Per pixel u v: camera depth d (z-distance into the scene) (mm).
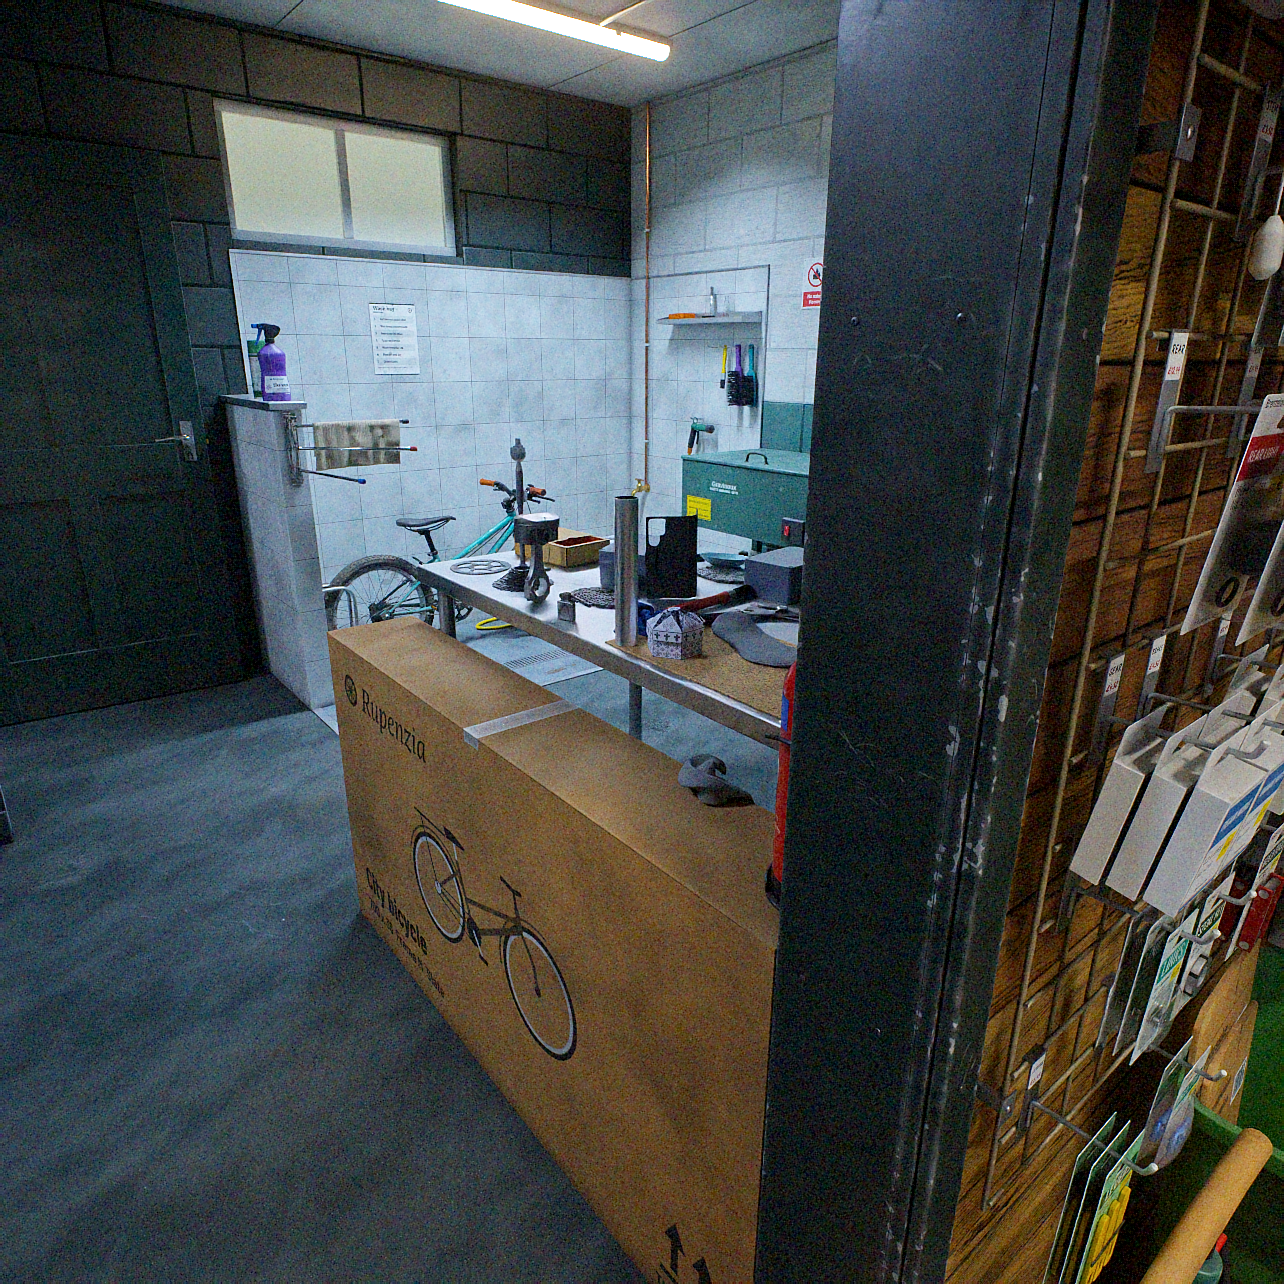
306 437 3667
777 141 3603
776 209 3679
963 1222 856
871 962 724
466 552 3869
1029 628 577
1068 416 537
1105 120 477
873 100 567
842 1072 780
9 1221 1369
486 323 4051
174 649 3419
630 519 1369
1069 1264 728
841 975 756
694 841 1092
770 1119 881
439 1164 1469
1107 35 458
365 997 1847
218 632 3497
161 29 3016
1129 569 702
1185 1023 1259
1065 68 473
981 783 609
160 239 3034
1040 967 807
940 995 680
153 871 2289
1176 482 718
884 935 707
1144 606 743
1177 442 698
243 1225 1365
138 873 2280
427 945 1779
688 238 4120
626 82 3849
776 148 3614
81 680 3260
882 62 557
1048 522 556
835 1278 848
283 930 2059
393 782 1744
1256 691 740
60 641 3198
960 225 538
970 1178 835
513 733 1398
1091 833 630
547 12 2977
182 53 3071
